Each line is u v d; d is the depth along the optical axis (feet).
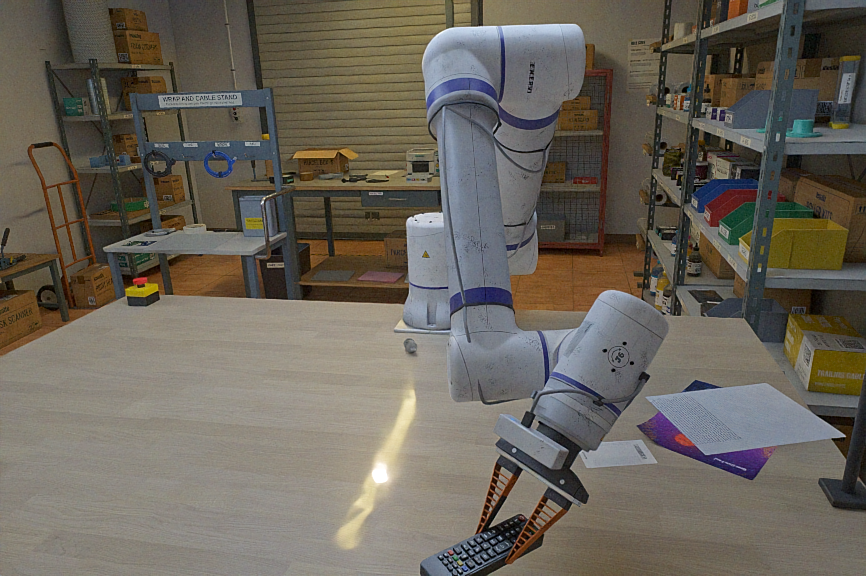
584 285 14.801
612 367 2.486
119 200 15.245
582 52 3.550
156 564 2.856
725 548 2.830
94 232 16.305
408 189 12.344
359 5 17.676
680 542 2.876
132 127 17.590
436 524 3.051
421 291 5.377
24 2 13.985
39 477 3.544
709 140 14.007
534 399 2.432
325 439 3.825
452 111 3.391
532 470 2.576
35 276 14.530
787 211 6.381
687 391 4.245
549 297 14.067
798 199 6.968
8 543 3.026
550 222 17.401
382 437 3.824
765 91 6.378
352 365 4.831
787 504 3.103
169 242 8.713
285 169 19.743
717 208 7.777
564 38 3.552
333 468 3.530
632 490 3.250
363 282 13.442
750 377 4.413
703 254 10.365
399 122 18.503
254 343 5.320
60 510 3.254
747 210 6.890
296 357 5.012
